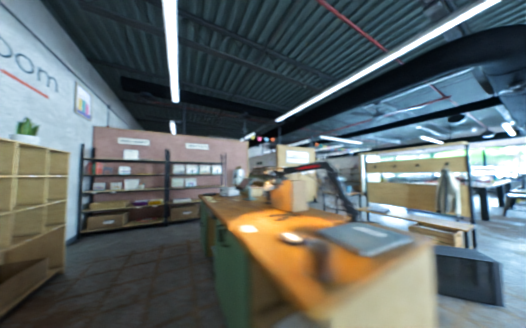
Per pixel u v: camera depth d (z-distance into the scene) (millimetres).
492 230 2536
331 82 3457
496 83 2309
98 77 3044
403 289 466
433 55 1899
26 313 1066
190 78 3276
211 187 3252
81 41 2355
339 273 396
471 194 1824
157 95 2725
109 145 2782
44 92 1729
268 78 3250
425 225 2141
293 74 3170
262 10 1902
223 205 1287
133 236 2398
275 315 631
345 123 6083
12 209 1030
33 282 1226
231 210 1104
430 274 573
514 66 1870
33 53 1594
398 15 2003
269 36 2285
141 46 2454
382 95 2543
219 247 1078
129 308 1100
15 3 1510
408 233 657
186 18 1959
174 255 1821
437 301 1140
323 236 626
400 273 462
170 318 1020
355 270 408
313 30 2172
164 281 1377
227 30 2159
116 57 2641
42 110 1707
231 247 832
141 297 1198
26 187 1235
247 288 645
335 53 2590
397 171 2453
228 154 3828
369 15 1972
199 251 1912
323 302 307
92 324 983
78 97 2289
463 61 1802
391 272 437
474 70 2480
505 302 1127
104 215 2511
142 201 2764
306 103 2797
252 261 641
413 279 502
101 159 2463
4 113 1340
